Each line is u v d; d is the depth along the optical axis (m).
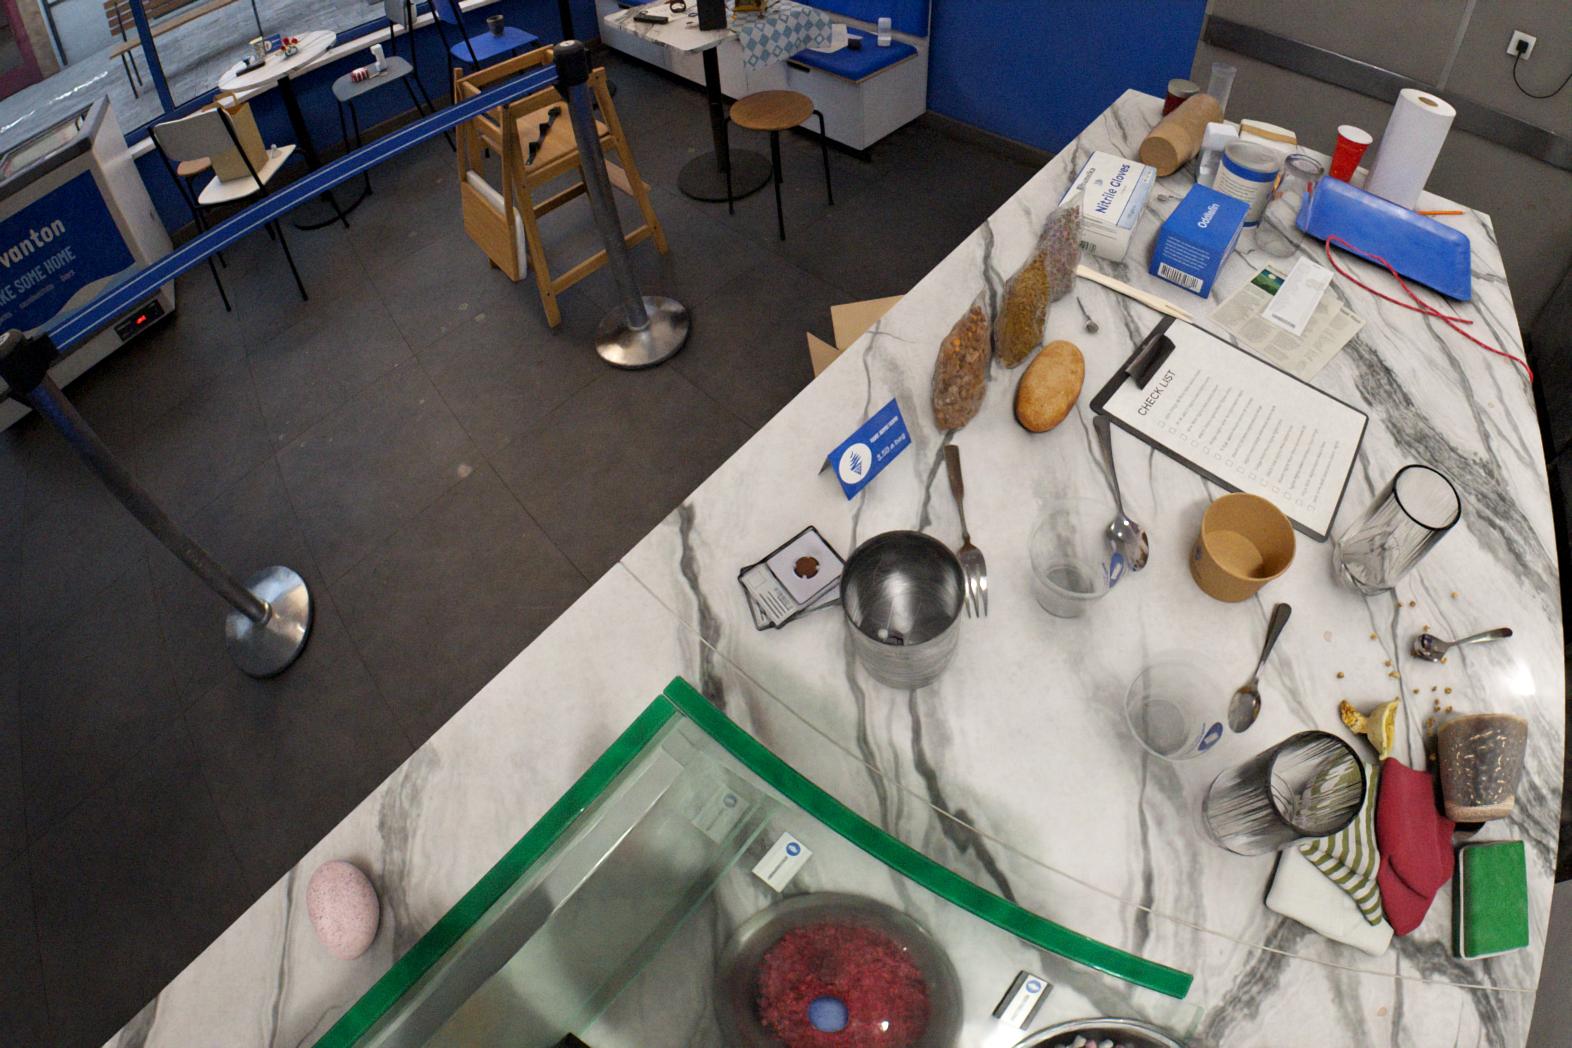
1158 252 0.959
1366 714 0.447
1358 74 2.166
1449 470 0.698
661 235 2.143
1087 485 0.657
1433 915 0.276
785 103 2.305
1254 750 0.425
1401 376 0.840
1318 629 0.525
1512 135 1.970
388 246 1.894
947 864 0.335
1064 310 0.893
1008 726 0.437
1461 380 0.839
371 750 0.638
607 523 1.304
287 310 1.485
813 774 0.379
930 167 2.917
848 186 2.706
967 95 3.040
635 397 1.639
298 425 1.178
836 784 0.376
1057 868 0.339
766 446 0.641
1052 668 0.485
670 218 2.352
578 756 0.336
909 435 0.685
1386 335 0.915
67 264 0.713
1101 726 0.443
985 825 0.365
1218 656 0.502
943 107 3.139
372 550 1.010
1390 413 0.778
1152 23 2.472
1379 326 0.932
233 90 1.375
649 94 3.208
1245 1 2.265
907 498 0.617
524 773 0.307
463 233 2.053
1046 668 0.485
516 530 1.211
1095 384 0.784
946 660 0.448
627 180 2.068
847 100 2.701
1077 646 0.505
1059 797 0.389
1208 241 0.919
